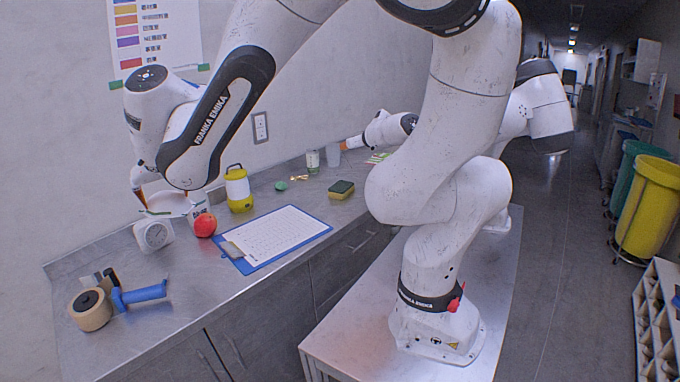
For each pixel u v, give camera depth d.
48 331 0.602
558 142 0.513
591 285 1.609
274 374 0.859
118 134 0.709
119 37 0.619
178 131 0.366
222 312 0.612
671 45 1.791
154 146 0.432
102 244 0.724
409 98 1.946
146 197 0.832
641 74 2.368
